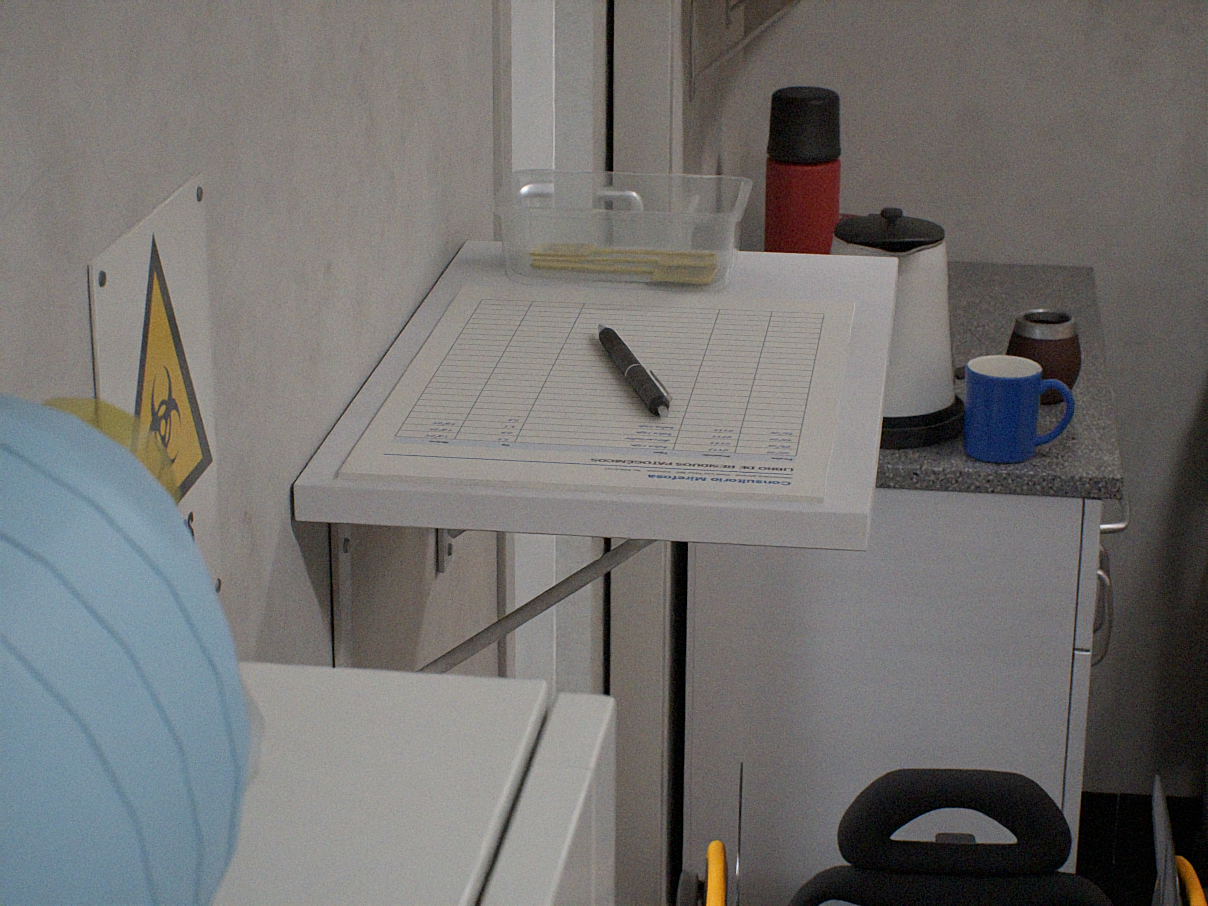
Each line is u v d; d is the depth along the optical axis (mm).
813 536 1120
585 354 1311
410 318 1390
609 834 613
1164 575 3639
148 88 918
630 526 1130
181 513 976
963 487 2761
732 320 1367
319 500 1145
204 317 993
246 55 1043
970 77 3449
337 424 1218
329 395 1214
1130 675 3695
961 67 3446
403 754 578
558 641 2657
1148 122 3437
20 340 803
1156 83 3419
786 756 2894
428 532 1469
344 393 1245
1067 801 2868
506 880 529
